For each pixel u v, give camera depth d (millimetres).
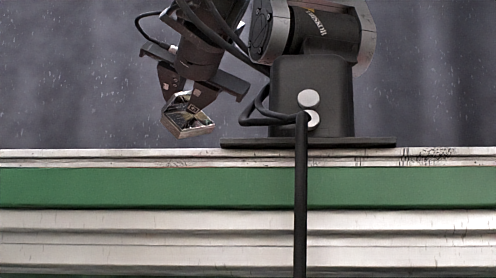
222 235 694
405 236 680
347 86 728
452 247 663
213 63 1175
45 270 719
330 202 673
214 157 710
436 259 661
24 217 703
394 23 1733
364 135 1647
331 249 671
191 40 1131
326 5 808
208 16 1090
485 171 670
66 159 722
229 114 1686
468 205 663
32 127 1742
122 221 694
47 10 1828
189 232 693
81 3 1817
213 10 822
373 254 667
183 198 685
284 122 696
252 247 677
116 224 694
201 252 680
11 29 1804
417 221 672
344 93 721
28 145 1729
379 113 1661
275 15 755
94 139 1707
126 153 715
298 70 729
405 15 1742
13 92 1757
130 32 1784
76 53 1777
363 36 776
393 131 1655
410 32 1730
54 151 722
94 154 718
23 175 704
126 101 1730
